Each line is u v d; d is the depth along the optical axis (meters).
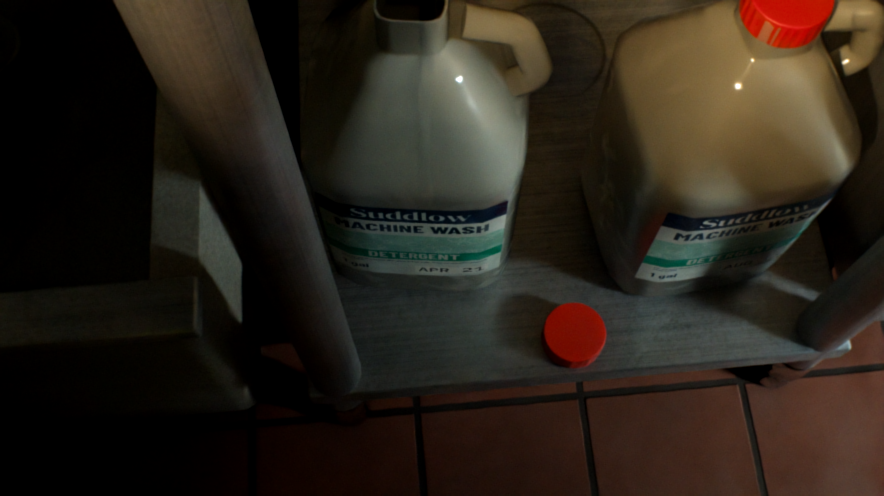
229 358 0.736
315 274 0.508
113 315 0.630
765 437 0.848
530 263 0.776
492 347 0.748
